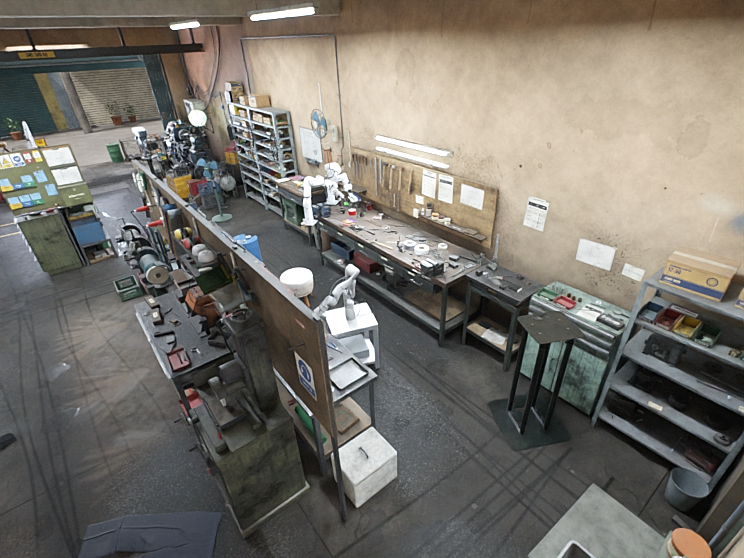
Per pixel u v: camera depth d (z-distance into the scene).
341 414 3.364
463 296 4.896
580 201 3.348
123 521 2.906
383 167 5.107
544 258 3.814
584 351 3.341
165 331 3.428
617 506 2.903
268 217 7.795
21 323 5.053
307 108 6.163
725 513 2.431
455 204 4.417
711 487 2.859
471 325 4.399
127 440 3.517
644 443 3.160
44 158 5.463
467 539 2.749
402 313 4.990
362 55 4.787
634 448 3.302
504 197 3.924
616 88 2.856
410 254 4.488
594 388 3.393
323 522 2.874
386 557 2.670
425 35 3.977
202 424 2.545
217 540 2.792
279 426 2.582
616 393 3.376
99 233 6.239
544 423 3.467
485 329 4.333
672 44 2.532
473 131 3.935
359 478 2.829
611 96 2.899
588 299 3.497
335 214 5.571
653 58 2.632
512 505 2.936
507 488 3.046
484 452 3.312
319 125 5.538
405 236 4.881
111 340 4.709
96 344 4.655
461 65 3.778
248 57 7.091
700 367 2.889
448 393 3.864
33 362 4.423
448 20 3.717
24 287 5.807
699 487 2.842
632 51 2.707
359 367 3.146
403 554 2.682
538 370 3.043
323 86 5.631
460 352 4.352
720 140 2.515
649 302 2.939
